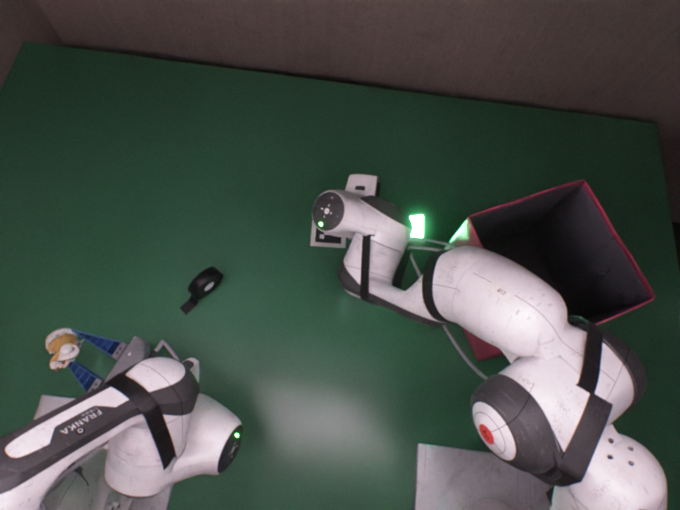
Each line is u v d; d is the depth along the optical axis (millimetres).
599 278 996
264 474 988
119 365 760
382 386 1063
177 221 1183
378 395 1055
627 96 1520
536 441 480
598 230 955
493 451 525
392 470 1002
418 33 1396
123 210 1187
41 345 1061
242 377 1056
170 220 1183
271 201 1215
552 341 531
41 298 1099
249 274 1142
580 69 1441
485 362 1092
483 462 999
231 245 1167
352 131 1302
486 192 1253
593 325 554
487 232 1075
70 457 467
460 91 1603
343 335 1100
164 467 579
